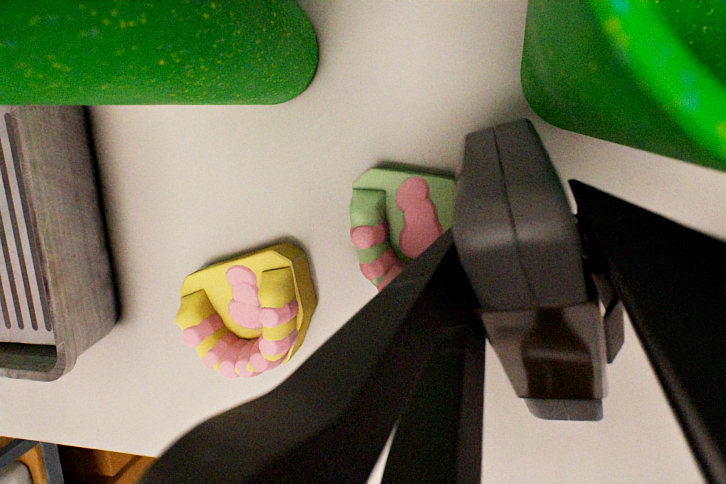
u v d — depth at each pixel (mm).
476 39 121
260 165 143
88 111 154
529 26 62
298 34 108
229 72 83
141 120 150
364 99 131
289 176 141
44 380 139
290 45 103
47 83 52
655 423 128
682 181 116
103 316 154
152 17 56
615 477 134
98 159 156
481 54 122
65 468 921
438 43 124
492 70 122
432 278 57
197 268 155
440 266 60
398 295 56
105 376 173
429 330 52
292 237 144
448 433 52
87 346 148
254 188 145
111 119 152
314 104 135
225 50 76
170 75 69
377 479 153
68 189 142
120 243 161
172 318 161
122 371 171
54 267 132
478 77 123
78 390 178
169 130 148
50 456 749
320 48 132
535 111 113
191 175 149
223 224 150
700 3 85
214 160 146
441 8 122
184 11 61
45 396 183
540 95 80
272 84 106
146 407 171
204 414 165
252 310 135
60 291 134
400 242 122
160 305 161
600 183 121
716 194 115
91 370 175
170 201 153
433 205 118
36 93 53
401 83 128
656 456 130
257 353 127
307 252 144
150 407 171
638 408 129
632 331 125
